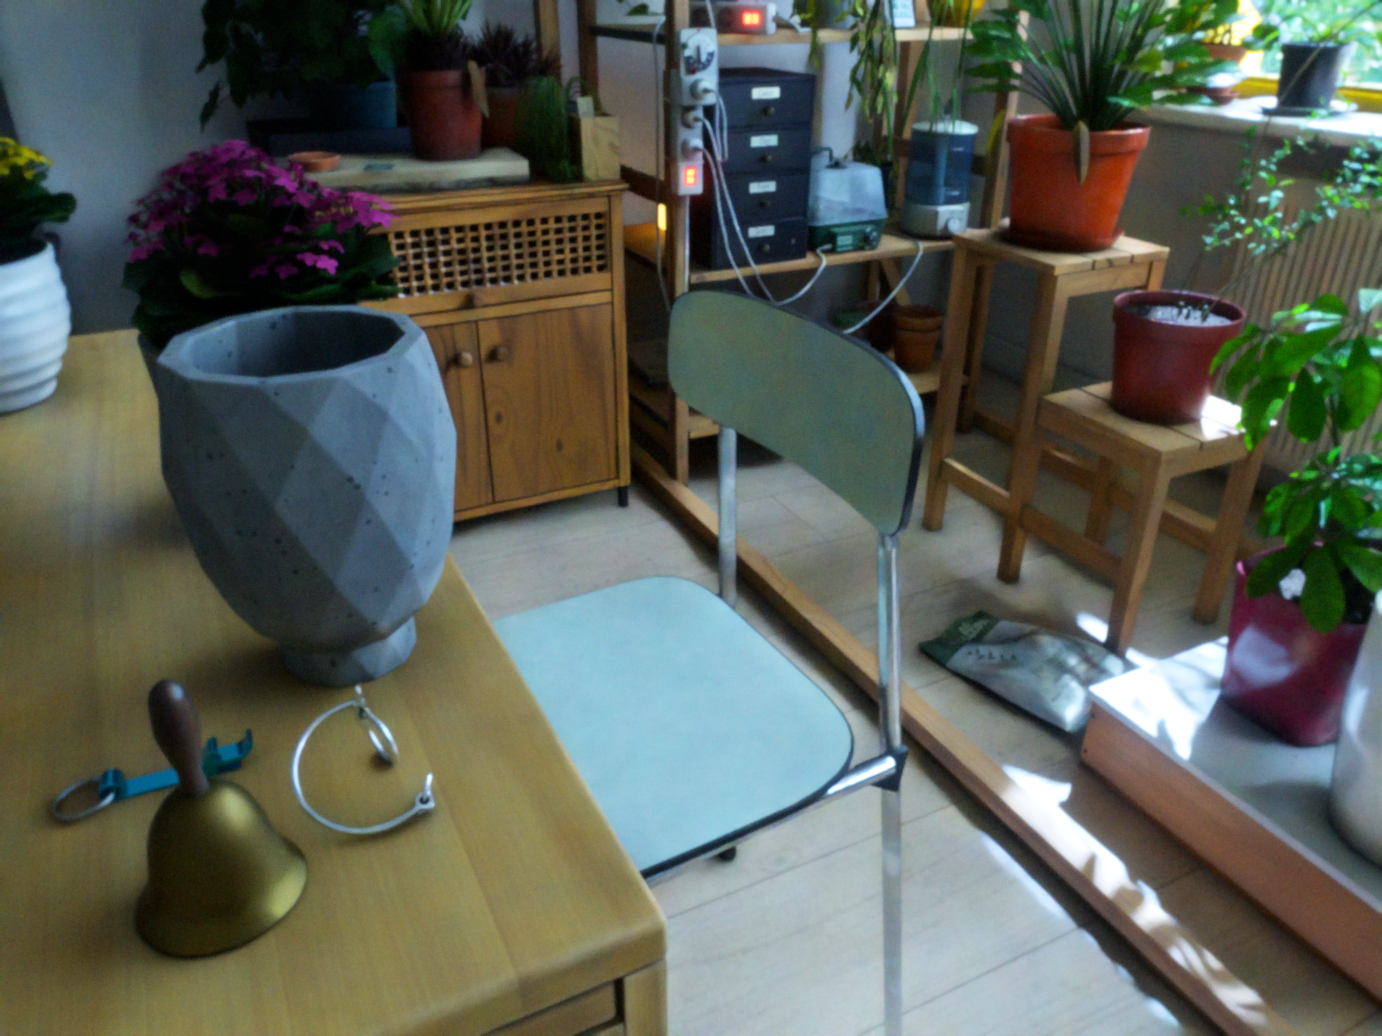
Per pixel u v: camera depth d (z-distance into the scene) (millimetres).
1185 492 2410
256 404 423
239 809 384
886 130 2744
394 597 488
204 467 435
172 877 373
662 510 2320
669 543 2187
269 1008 360
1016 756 1597
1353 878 1203
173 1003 361
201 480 438
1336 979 1246
